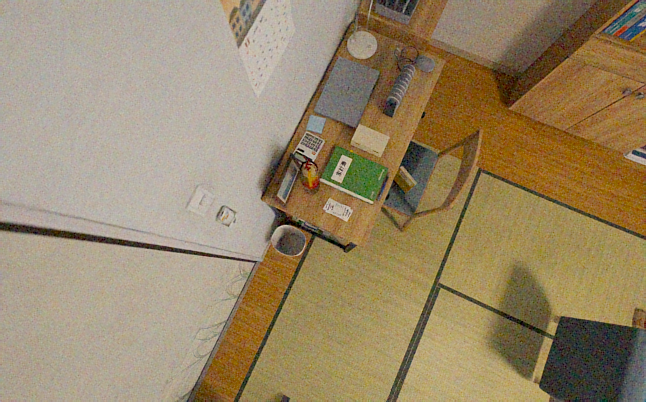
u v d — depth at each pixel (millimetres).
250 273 2036
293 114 1335
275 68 955
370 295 2018
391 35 1597
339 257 2062
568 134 2197
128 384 1007
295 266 2054
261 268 2053
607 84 1717
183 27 531
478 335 1971
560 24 1829
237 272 1709
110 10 404
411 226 2094
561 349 1733
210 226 1012
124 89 473
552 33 1892
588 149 2177
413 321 1988
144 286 832
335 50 1526
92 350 738
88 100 427
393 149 1430
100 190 513
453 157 2175
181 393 1694
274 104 1077
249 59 782
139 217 641
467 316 1991
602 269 2036
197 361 1719
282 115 1206
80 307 633
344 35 1564
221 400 1917
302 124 1455
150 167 606
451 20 2086
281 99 1120
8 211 386
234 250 1382
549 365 1770
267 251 2072
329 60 1502
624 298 2004
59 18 356
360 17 1578
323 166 1419
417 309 2001
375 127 1449
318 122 1447
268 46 848
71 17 366
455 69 2292
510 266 2043
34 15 334
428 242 2074
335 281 2035
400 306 2005
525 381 1923
